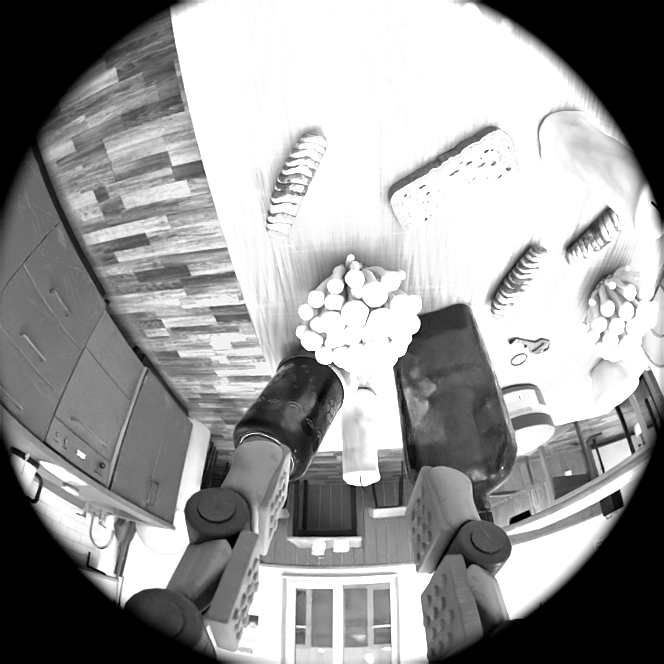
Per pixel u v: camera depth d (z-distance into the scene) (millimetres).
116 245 1314
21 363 861
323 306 293
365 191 242
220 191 240
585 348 379
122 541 1815
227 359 1893
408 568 2799
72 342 1173
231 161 223
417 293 315
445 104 191
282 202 226
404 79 180
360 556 2938
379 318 229
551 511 1154
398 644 2324
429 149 216
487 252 278
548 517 1216
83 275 1257
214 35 155
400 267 293
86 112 863
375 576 2736
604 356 288
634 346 262
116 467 1365
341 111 199
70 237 1220
